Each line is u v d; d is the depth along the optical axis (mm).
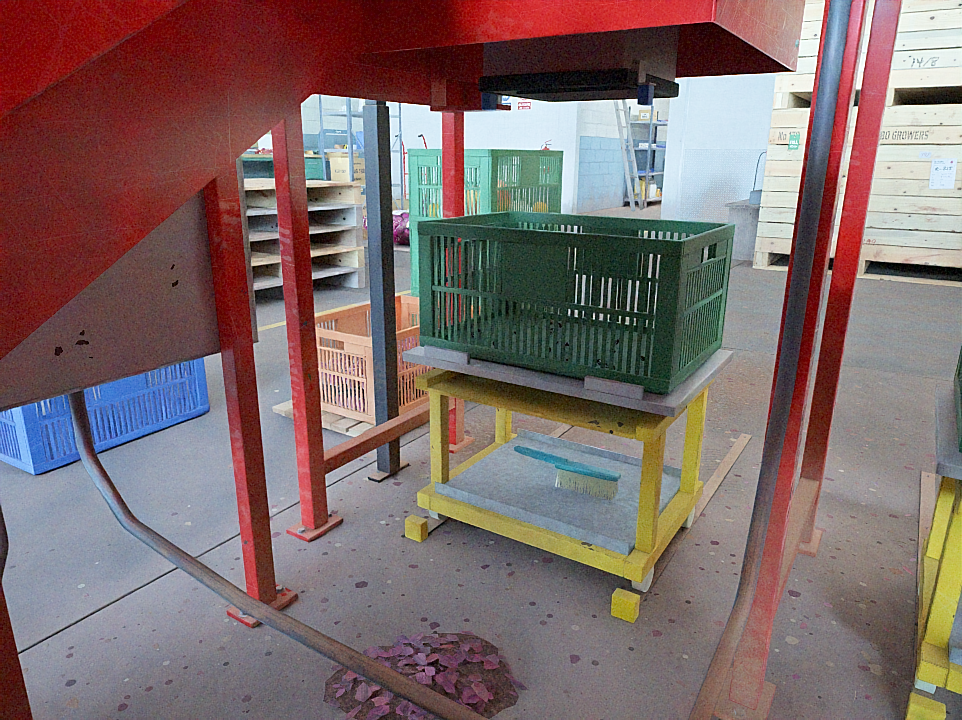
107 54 371
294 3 1091
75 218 863
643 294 1272
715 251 1426
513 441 1948
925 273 5545
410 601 1426
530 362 1439
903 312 4136
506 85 1349
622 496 1639
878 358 3182
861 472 2028
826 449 1559
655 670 1240
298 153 1437
